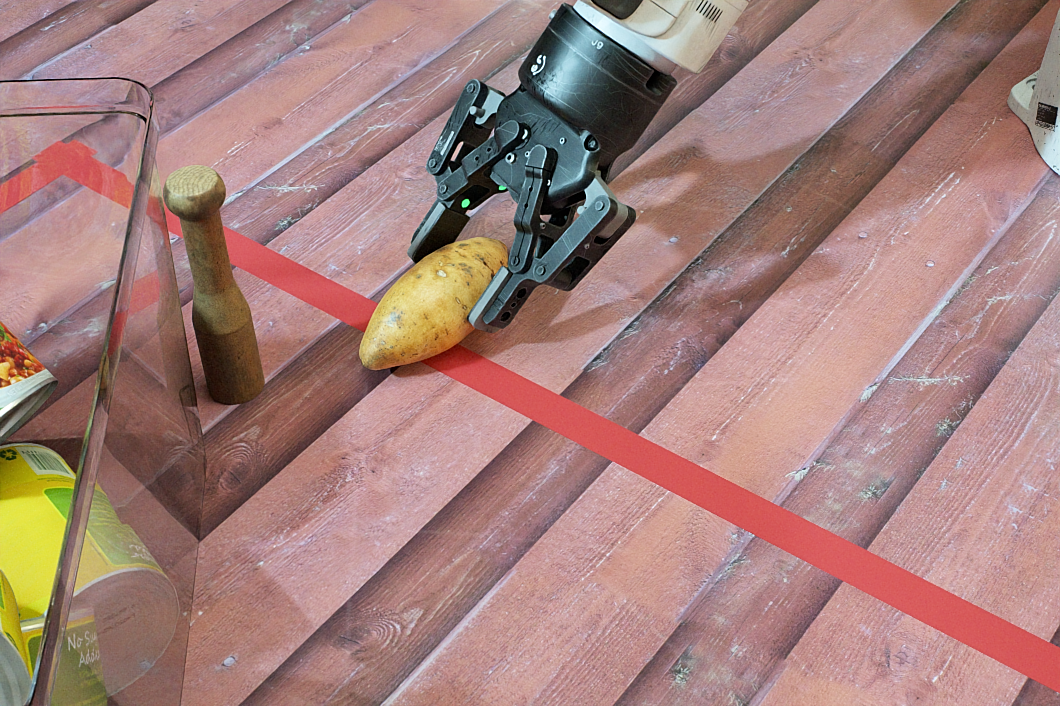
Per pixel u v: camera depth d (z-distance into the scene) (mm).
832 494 771
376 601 729
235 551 753
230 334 793
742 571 737
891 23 1094
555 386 832
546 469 788
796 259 906
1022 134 992
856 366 838
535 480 783
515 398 826
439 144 862
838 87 1036
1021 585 727
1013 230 920
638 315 873
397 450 800
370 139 1005
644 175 969
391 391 832
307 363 850
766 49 1073
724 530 756
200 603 730
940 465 784
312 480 786
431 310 817
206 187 736
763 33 1088
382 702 687
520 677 695
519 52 1077
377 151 995
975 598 722
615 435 804
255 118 1026
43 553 657
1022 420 805
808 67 1055
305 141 1005
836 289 885
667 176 968
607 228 789
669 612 720
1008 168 965
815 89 1035
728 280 893
